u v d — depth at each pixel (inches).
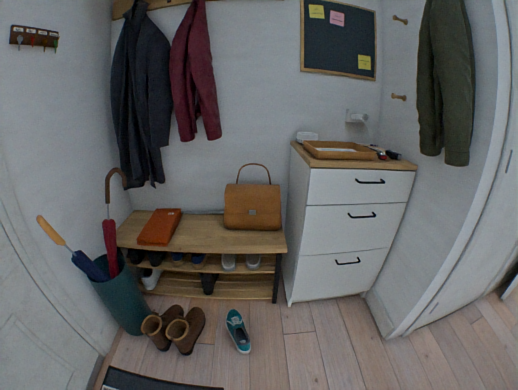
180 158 42.91
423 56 18.33
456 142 16.45
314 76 36.43
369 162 28.16
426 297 25.27
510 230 21.19
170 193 46.29
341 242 33.93
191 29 27.23
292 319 39.63
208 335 35.76
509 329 18.43
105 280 26.29
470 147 17.46
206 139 41.41
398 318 29.54
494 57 10.23
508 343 15.48
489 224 19.49
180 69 30.49
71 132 25.81
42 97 18.19
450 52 13.22
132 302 30.52
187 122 36.17
